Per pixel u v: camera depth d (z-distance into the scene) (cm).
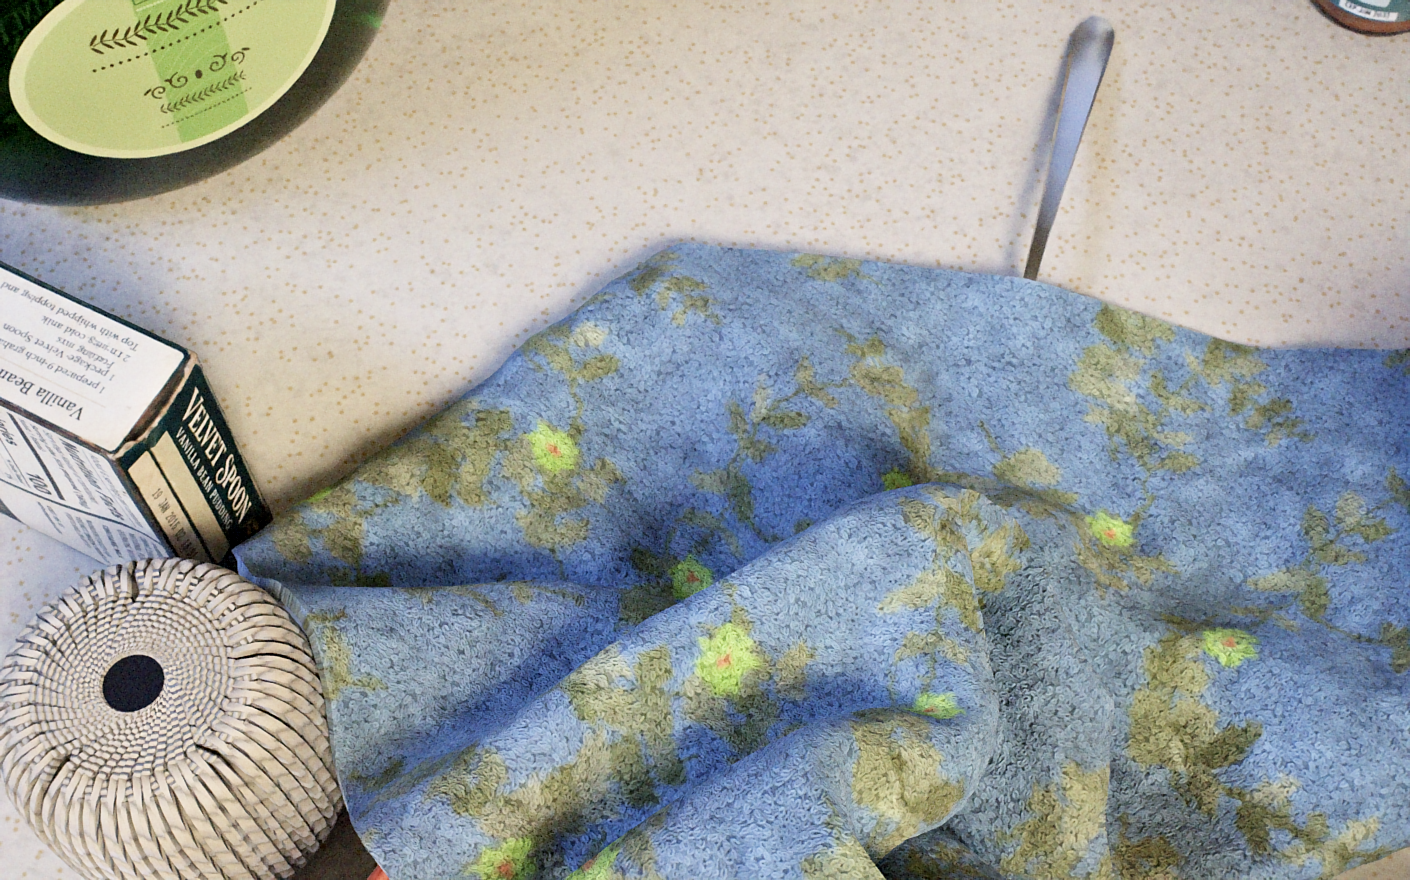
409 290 57.7
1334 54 62.4
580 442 53.5
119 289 57.7
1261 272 58.2
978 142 60.6
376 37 62.6
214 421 48.0
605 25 62.9
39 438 46.3
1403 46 62.6
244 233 58.7
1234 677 49.0
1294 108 61.3
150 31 51.8
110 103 53.2
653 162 60.1
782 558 44.5
